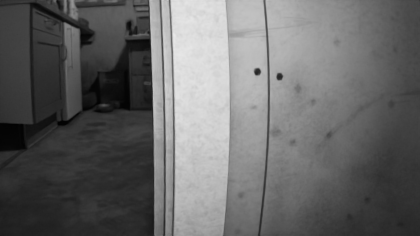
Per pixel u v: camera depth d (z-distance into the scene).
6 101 1.530
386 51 0.277
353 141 0.276
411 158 0.269
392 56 0.276
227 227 0.286
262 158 0.286
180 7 0.284
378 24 0.279
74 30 2.453
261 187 0.285
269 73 0.291
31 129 1.594
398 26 0.276
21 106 1.522
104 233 0.695
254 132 0.289
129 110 2.757
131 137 1.749
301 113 0.284
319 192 0.277
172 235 0.282
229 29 0.296
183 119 0.279
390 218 0.268
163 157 0.326
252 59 0.292
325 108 0.282
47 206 0.851
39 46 1.654
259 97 0.290
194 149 0.277
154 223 0.323
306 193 0.279
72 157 1.379
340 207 0.274
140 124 2.115
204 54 0.280
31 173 1.146
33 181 1.060
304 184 0.280
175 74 0.282
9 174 1.119
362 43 0.280
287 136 0.285
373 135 0.274
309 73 0.286
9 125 2.110
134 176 1.117
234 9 0.296
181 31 0.283
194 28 0.282
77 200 0.904
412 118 0.270
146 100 2.739
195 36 0.282
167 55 0.299
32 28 1.556
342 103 0.280
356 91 0.279
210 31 0.281
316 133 0.282
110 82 3.088
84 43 3.470
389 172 0.270
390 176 0.270
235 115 0.291
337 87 0.281
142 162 1.285
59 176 1.124
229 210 0.287
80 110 2.567
